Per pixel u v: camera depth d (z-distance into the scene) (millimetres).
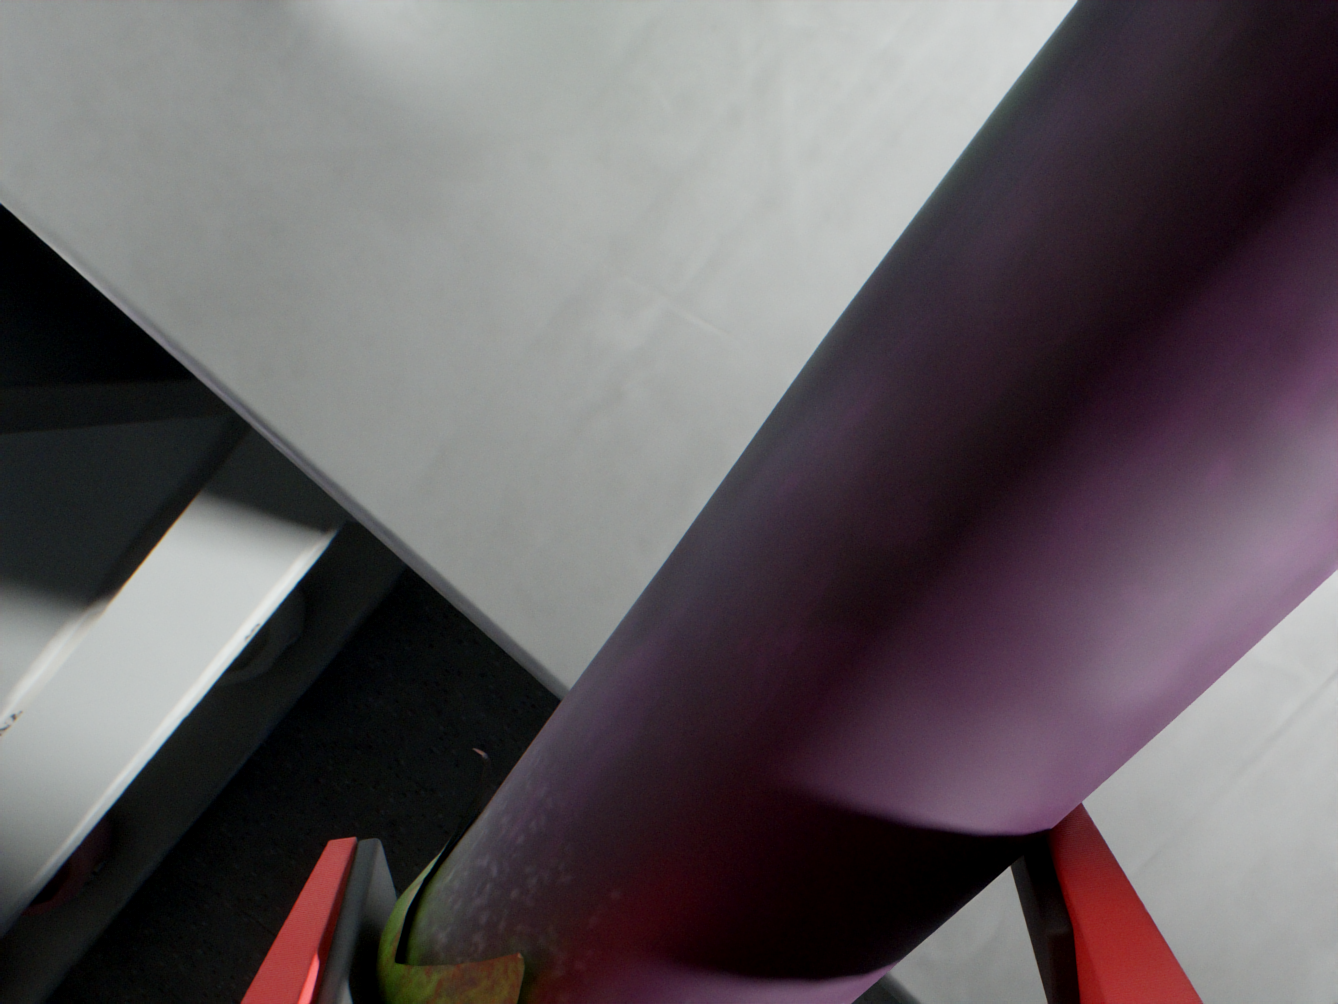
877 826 157
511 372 453
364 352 453
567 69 436
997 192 145
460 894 170
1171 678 156
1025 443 144
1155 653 153
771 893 160
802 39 432
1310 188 135
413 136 441
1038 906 166
